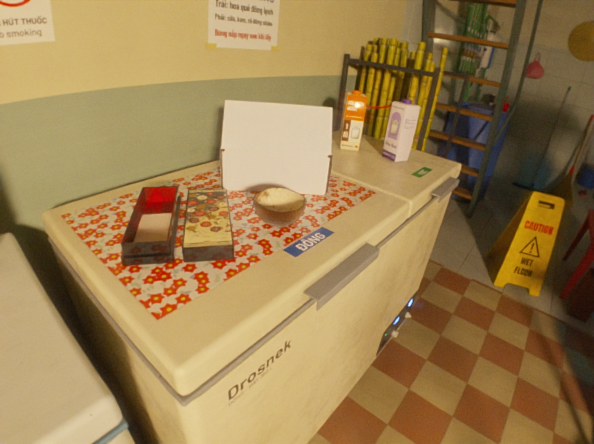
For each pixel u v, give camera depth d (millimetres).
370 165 1104
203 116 1021
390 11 1614
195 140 1034
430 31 1980
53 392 355
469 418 1238
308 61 1295
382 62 1443
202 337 434
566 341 1630
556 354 1549
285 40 1154
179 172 909
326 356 826
